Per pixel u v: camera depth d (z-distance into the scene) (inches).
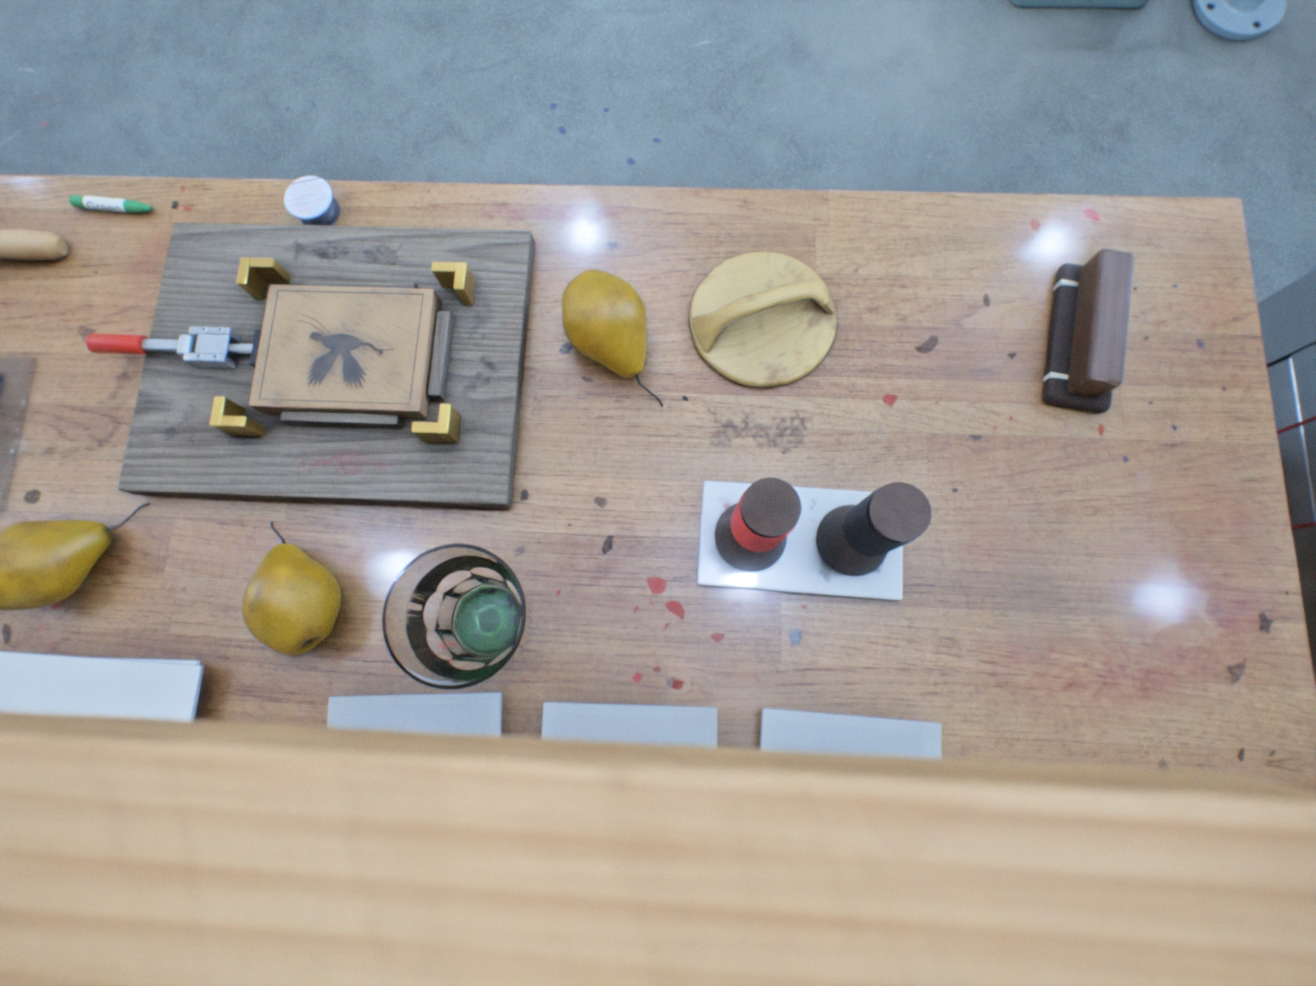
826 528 19.83
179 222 23.88
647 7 63.29
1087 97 59.95
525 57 62.52
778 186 58.99
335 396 20.68
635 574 20.85
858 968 3.12
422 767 3.37
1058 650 20.03
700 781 3.32
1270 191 57.55
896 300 22.49
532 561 21.02
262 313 22.14
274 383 20.83
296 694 20.39
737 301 20.98
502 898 3.23
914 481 21.20
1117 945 3.11
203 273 22.50
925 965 3.12
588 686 20.19
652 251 23.12
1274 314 33.14
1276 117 59.00
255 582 18.94
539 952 3.17
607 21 63.10
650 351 22.36
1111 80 60.24
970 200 23.17
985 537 20.78
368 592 20.97
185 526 21.57
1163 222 22.80
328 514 21.52
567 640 20.49
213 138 61.67
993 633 20.18
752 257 22.59
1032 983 3.09
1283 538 20.52
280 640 18.68
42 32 64.69
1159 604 20.22
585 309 20.18
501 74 62.21
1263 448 21.11
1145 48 60.83
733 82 61.32
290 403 20.68
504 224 23.50
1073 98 59.97
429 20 63.70
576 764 3.38
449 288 22.13
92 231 23.90
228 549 21.38
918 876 3.20
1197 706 19.59
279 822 3.33
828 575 20.36
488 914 3.21
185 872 3.29
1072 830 3.22
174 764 3.40
